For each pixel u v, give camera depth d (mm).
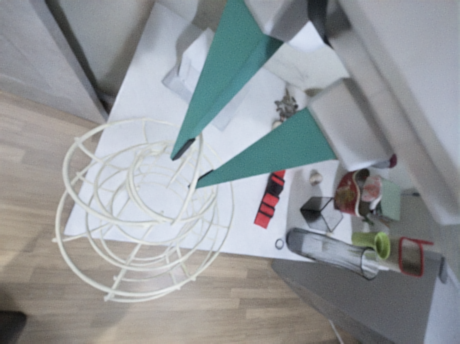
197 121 91
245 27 56
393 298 757
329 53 493
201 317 1117
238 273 1259
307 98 637
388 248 596
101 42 623
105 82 862
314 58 517
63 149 925
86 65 765
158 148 398
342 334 1621
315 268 1100
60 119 935
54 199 886
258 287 1313
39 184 869
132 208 362
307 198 577
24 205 838
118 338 928
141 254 1018
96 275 921
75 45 663
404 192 1580
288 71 580
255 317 1274
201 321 1114
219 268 1204
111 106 1044
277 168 69
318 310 1264
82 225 324
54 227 874
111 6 491
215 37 65
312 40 267
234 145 483
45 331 818
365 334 865
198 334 1097
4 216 806
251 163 78
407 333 659
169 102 421
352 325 914
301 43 276
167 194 394
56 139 918
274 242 501
